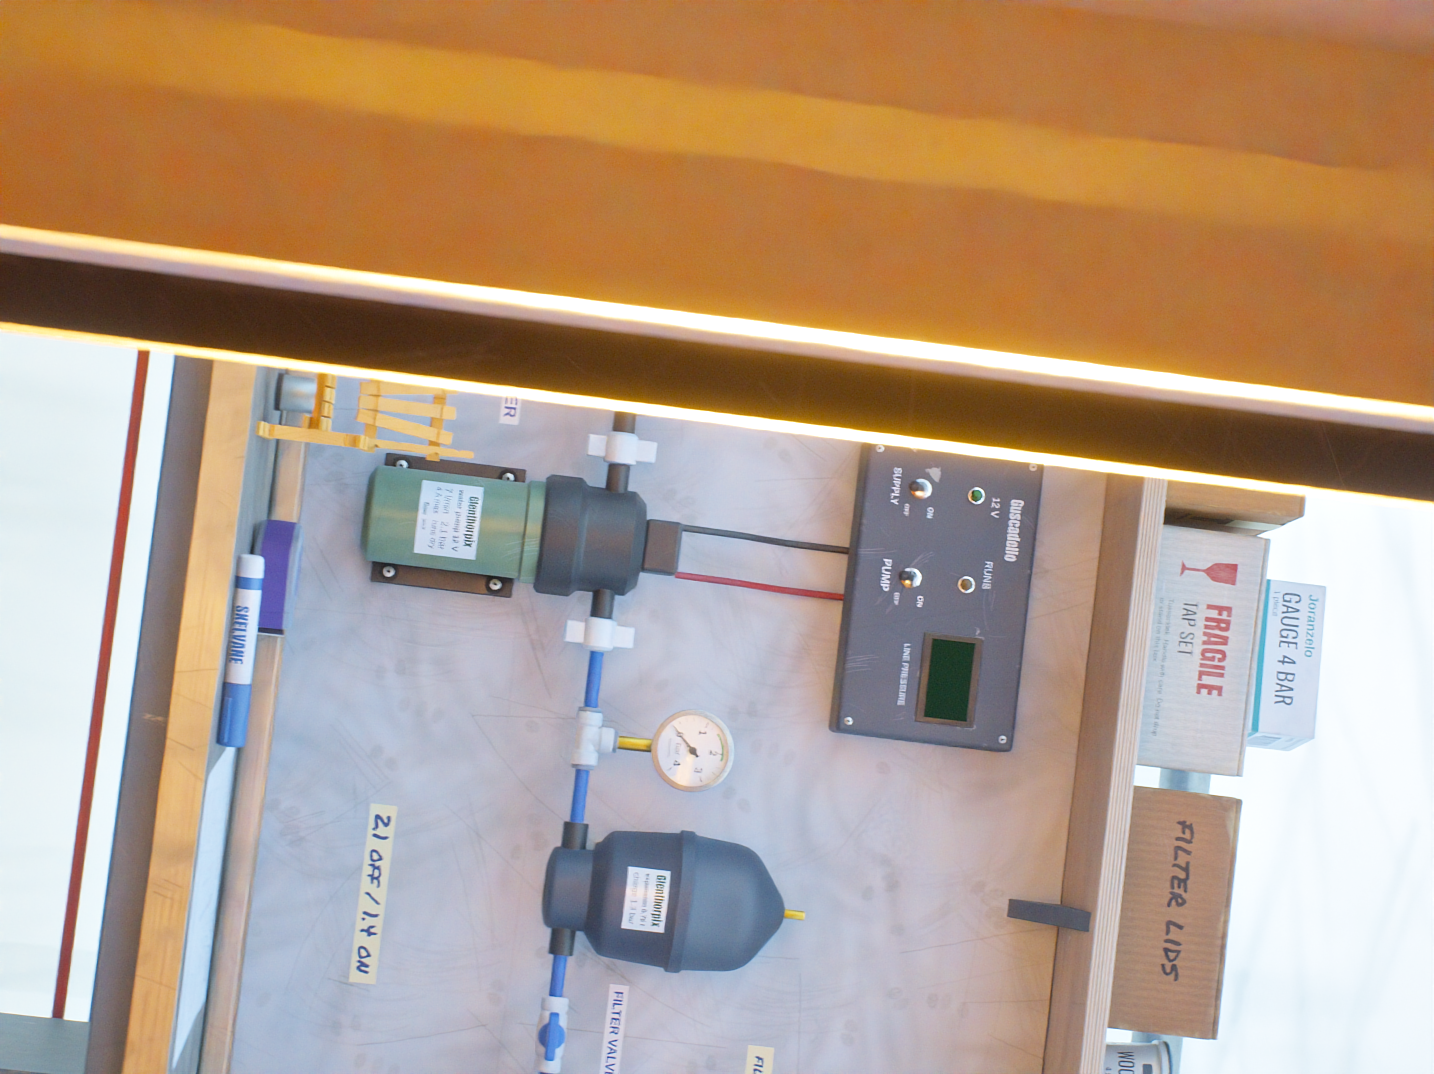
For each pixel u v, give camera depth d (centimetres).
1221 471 55.2
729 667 325.4
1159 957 314.5
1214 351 51.8
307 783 322.5
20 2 50.5
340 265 50.9
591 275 51.2
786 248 51.4
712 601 325.6
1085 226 51.6
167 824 268.4
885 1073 324.4
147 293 53.7
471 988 322.5
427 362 54.3
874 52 51.3
